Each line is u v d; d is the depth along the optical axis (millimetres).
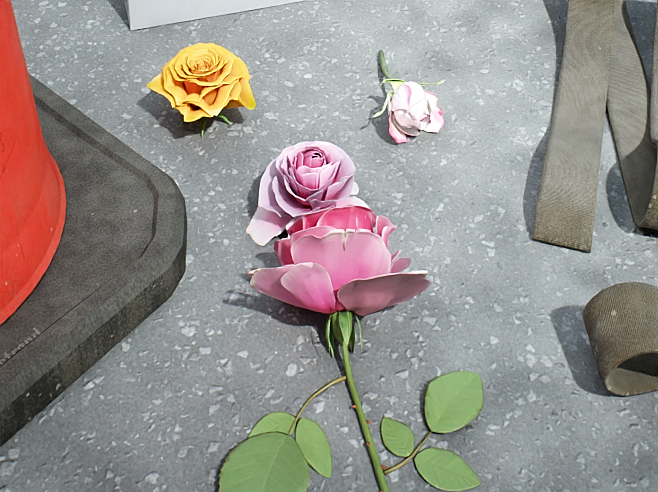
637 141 970
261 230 859
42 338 715
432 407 725
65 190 838
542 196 880
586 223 863
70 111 911
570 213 868
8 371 693
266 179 872
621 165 942
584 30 1084
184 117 919
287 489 667
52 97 926
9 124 729
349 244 725
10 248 736
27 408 696
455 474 690
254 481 673
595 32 1080
